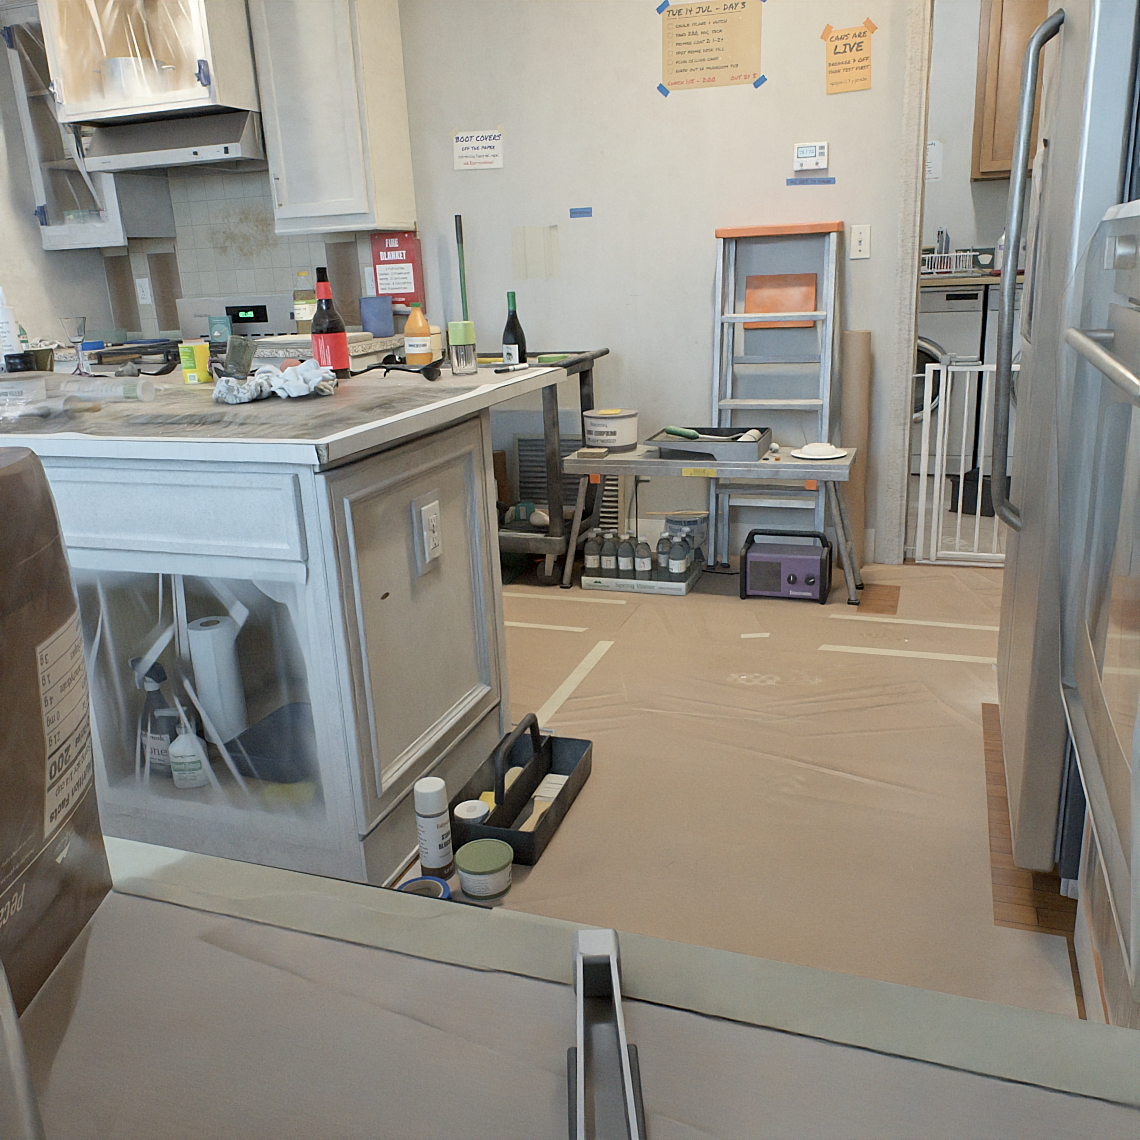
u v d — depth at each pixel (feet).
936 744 8.157
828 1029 1.172
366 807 6.261
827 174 11.850
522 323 13.649
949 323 16.784
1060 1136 1.021
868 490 12.731
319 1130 1.071
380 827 6.502
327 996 1.268
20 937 1.256
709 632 10.825
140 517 6.072
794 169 11.877
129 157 13.150
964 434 12.227
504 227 13.352
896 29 11.194
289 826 6.472
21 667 1.144
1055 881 6.359
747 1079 1.110
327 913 1.428
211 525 5.907
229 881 1.516
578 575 12.994
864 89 11.468
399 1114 1.086
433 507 6.826
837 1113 1.061
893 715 8.697
